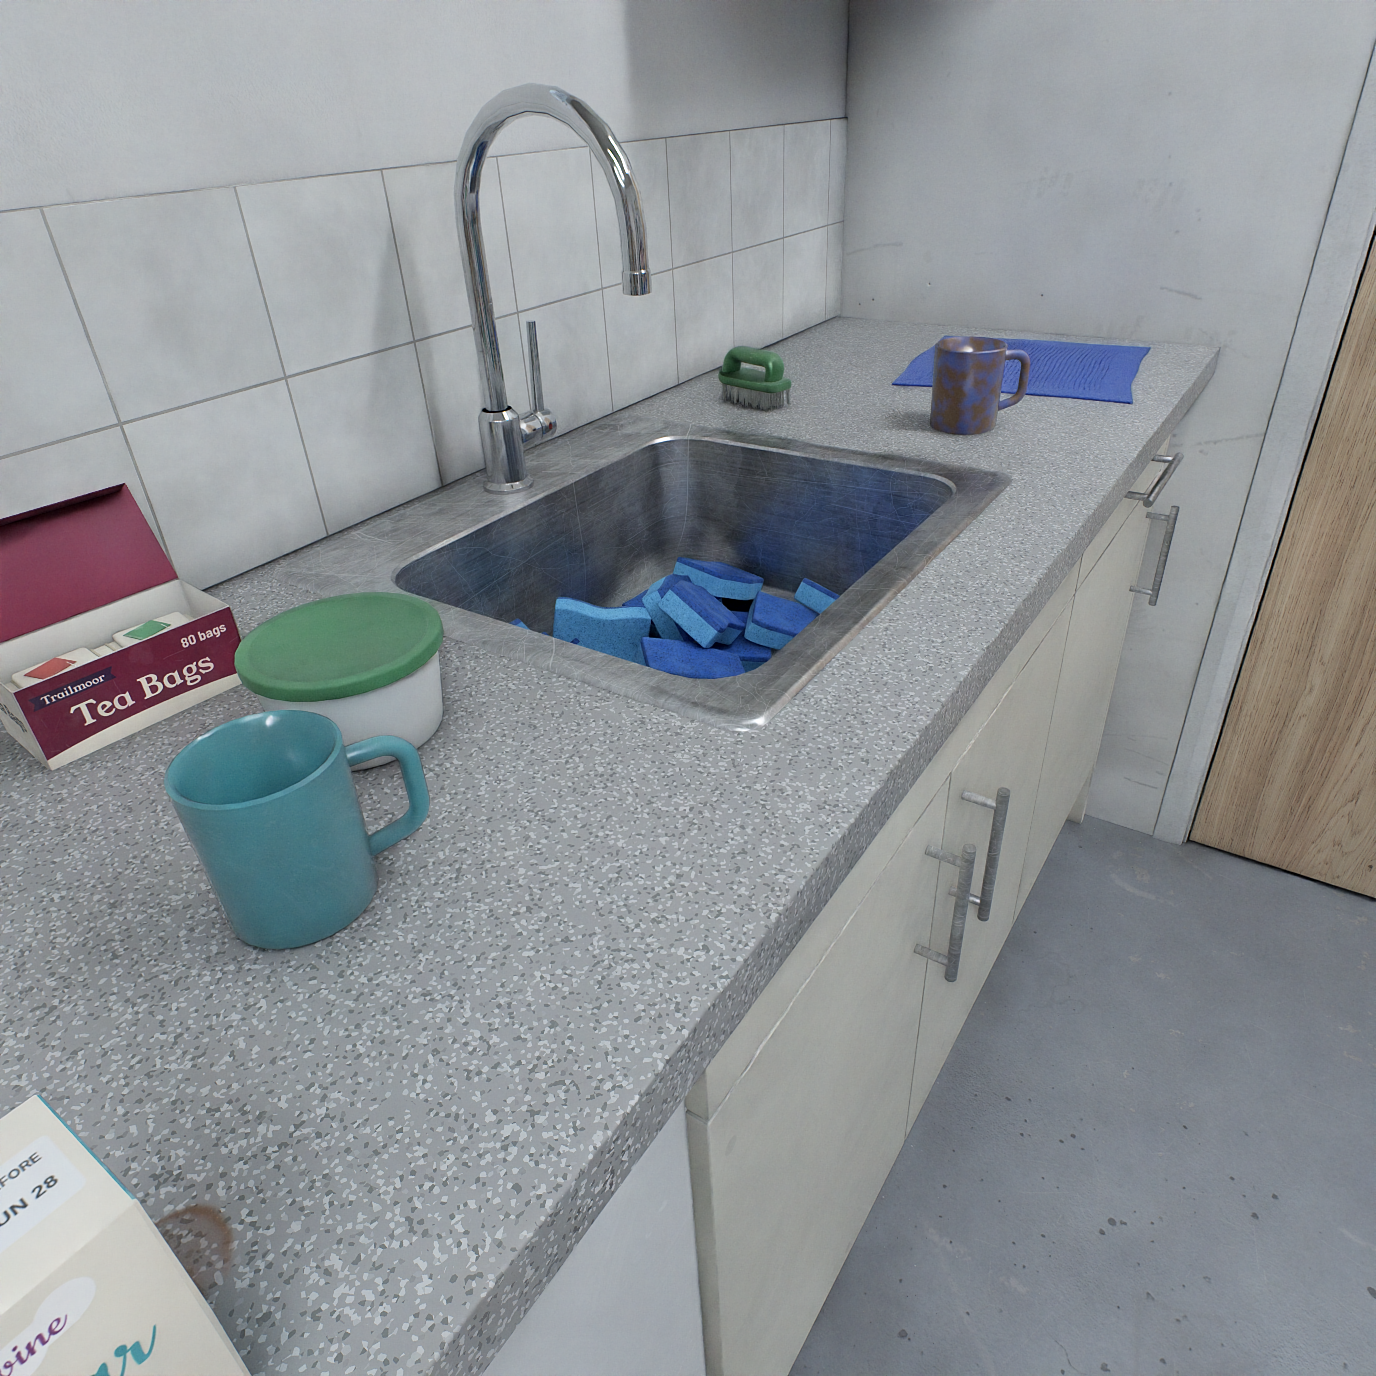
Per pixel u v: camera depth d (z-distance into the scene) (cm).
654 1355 59.5
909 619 72.9
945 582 77.9
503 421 95.8
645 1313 56.2
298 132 79.9
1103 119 134.8
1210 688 163.8
